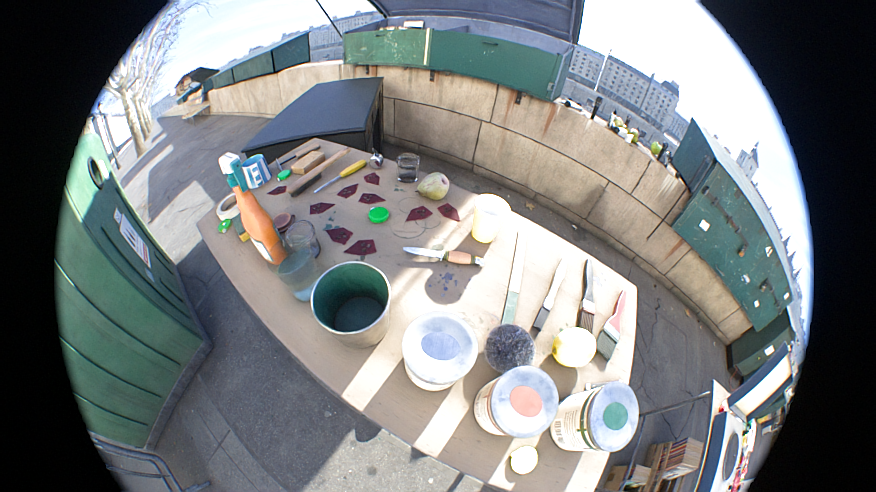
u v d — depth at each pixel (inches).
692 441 20.89
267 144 32.65
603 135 47.78
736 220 25.06
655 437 33.02
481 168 79.18
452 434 12.90
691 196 38.75
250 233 15.35
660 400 38.92
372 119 46.77
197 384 32.34
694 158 33.92
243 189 12.08
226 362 37.41
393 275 19.13
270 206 22.76
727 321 44.13
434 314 13.19
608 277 21.35
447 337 12.57
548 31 43.38
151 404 19.29
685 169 39.17
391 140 89.65
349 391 13.83
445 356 11.97
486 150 73.30
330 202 23.50
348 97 47.22
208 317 42.03
